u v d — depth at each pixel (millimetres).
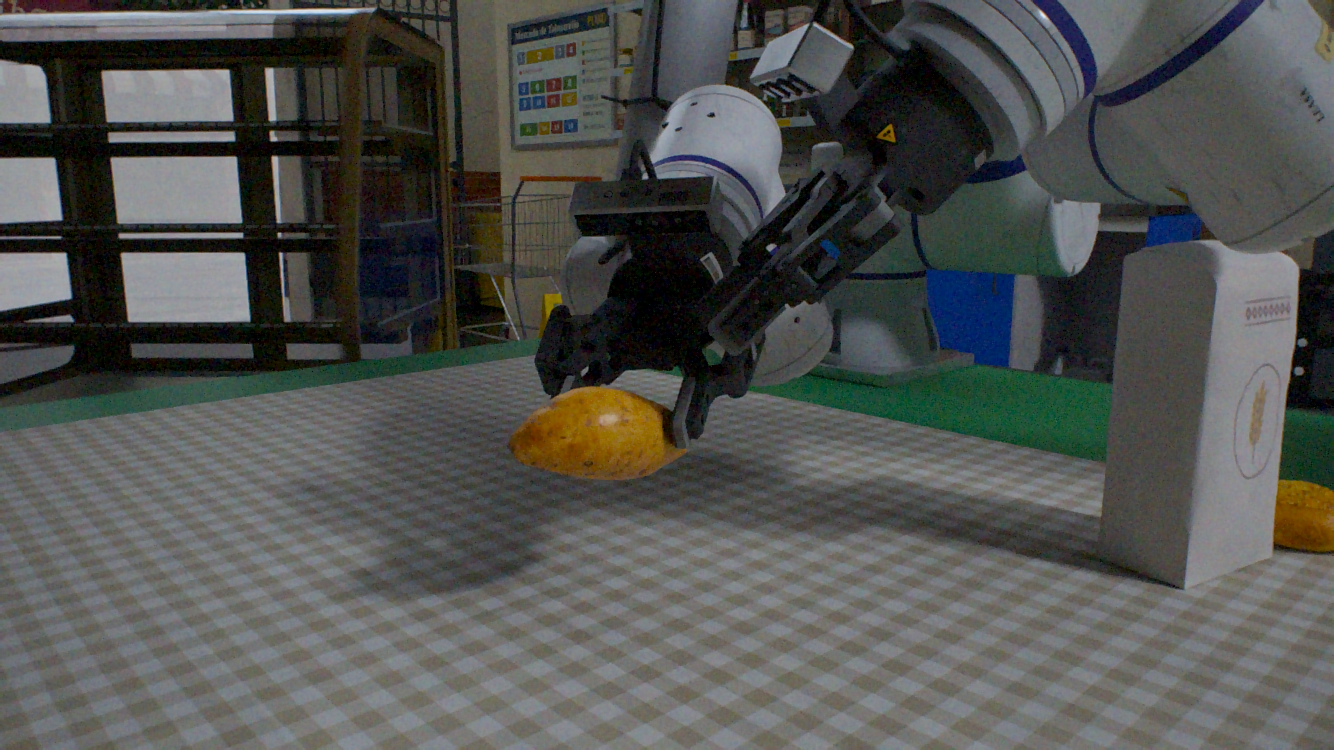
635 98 856
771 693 463
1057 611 551
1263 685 467
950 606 558
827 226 453
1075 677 476
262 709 450
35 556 641
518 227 5713
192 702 457
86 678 479
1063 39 452
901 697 458
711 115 693
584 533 680
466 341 6064
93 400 1127
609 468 503
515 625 536
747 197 649
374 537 673
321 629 532
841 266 455
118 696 462
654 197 559
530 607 559
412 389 1175
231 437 949
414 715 445
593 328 578
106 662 496
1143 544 596
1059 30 451
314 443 925
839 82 482
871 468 834
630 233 576
